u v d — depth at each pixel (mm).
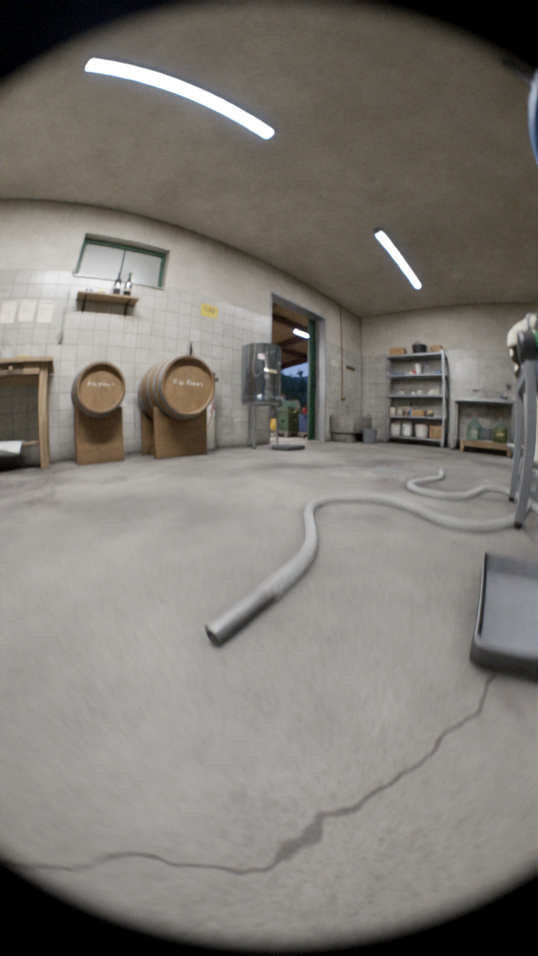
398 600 341
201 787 98
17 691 119
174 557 472
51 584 316
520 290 2439
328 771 116
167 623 291
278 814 80
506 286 2511
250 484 1127
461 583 358
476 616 250
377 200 1709
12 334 1338
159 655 235
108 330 1995
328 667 232
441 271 2763
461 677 183
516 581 321
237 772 115
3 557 345
